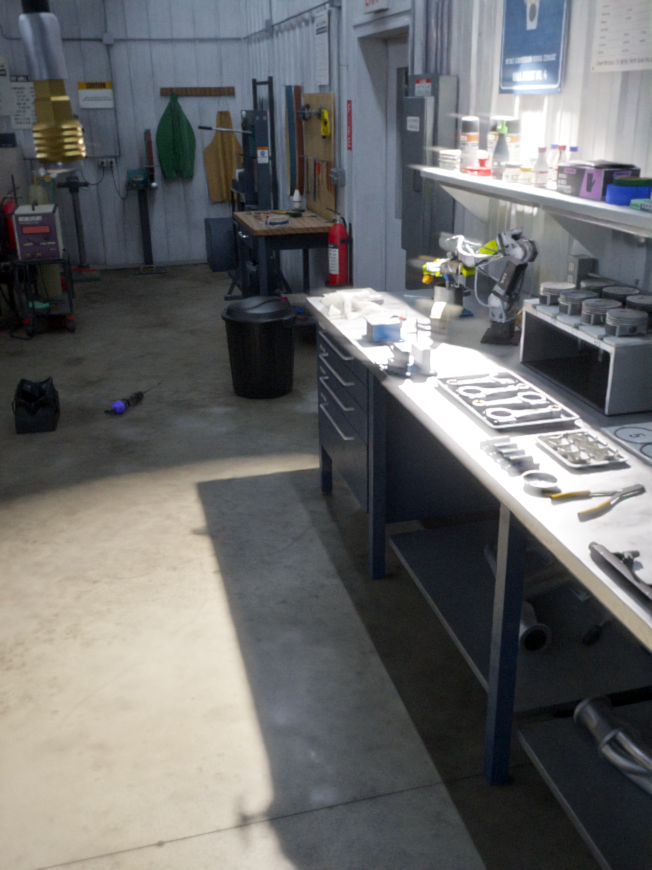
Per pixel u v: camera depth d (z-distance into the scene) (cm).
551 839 208.7
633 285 257.4
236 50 878.5
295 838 210.3
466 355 278.0
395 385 252.5
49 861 205.1
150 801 222.1
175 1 848.2
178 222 926.4
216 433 465.4
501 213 344.4
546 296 252.9
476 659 243.6
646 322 219.6
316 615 300.5
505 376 254.6
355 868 201.8
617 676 235.5
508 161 294.7
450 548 303.4
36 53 50.1
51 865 204.0
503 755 220.3
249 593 314.6
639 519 169.6
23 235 639.1
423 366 257.5
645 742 211.5
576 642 250.4
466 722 248.1
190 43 865.3
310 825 213.9
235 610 304.3
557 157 275.8
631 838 184.4
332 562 334.5
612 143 260.6
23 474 418.5
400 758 235.0
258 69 820.1
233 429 470.6
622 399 222.3
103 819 216.8
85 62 847.0
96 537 356.9
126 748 240.4
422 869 201.2
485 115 349.0
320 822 214.8
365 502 315.7
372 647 282.5
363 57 508.4
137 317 716.7
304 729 246.5
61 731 247.4
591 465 191.7
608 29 255.7
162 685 266.0
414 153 390.9
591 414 225.3
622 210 215.2
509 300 287.9
